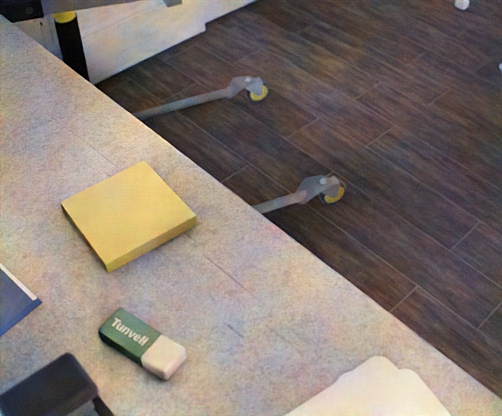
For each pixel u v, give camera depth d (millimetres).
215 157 1888
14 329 414
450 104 2055
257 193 1783
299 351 401
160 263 452
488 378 1365
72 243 466
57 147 542
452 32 2378
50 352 402
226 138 1947
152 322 418
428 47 2298
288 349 402
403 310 1504
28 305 426
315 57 2247
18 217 485
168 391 383
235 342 407
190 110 2046
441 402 372
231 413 372
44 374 338
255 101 2062
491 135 1945
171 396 380
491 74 2181
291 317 419
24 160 531
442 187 1787
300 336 409
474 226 1684
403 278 1570
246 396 380
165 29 2227
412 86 2124
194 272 446
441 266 1592
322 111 2031
